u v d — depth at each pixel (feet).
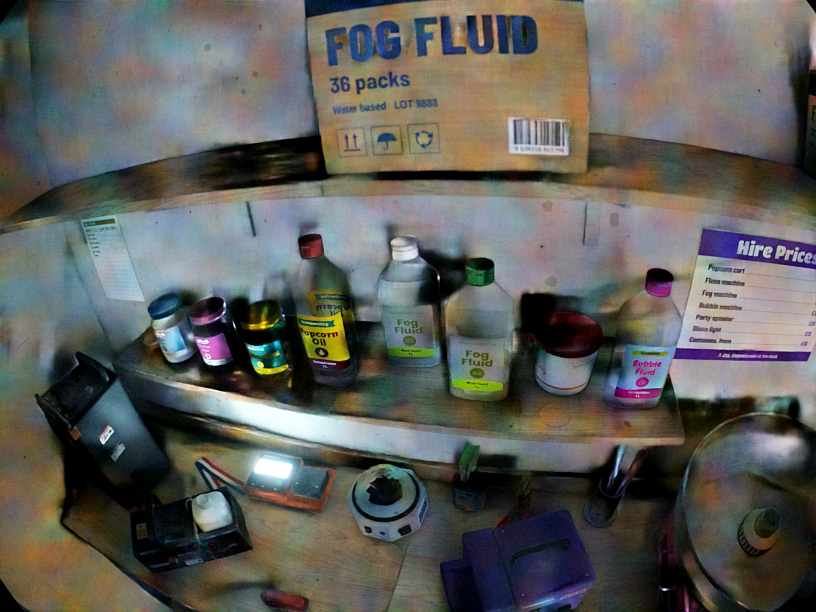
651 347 1.978
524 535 2.669
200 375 2.781
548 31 1.238
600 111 2.070
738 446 2.596
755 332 2.434
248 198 1.718
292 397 2.563
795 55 1.436
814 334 2.269
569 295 2.702
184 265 3.360
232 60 2.354
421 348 2.623
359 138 1.592
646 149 1.843
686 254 2.342
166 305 2.767
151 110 2.654
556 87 1.341
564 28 1.218
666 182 1.408
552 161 1.492
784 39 1.417
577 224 2.449
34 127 2.910
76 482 3.648
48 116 2.869
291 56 2.283
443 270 2.828
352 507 3.402
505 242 2.625
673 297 2.511
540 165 1.511
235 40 2.275
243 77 2.408
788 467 2.335
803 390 2.537
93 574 3.529
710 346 2.596
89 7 2.209
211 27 2.242
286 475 3.833
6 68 2.280
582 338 2.278
